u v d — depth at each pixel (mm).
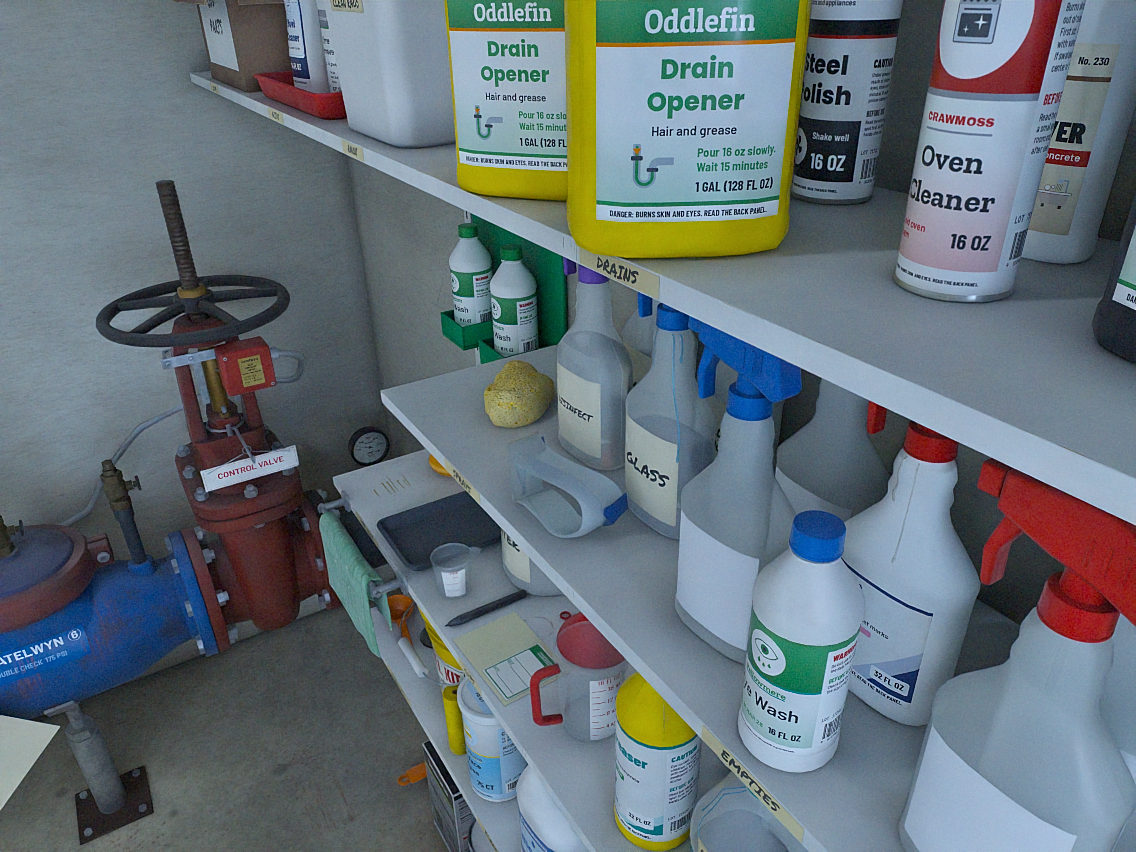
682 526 677
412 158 858
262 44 1369
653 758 823
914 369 387
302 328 2072
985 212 437
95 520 1992
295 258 1992
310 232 1986
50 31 1573
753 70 484
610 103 495
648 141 501
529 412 1027
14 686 1531
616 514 814
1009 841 444
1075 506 379
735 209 523
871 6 588
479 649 1167
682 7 466
